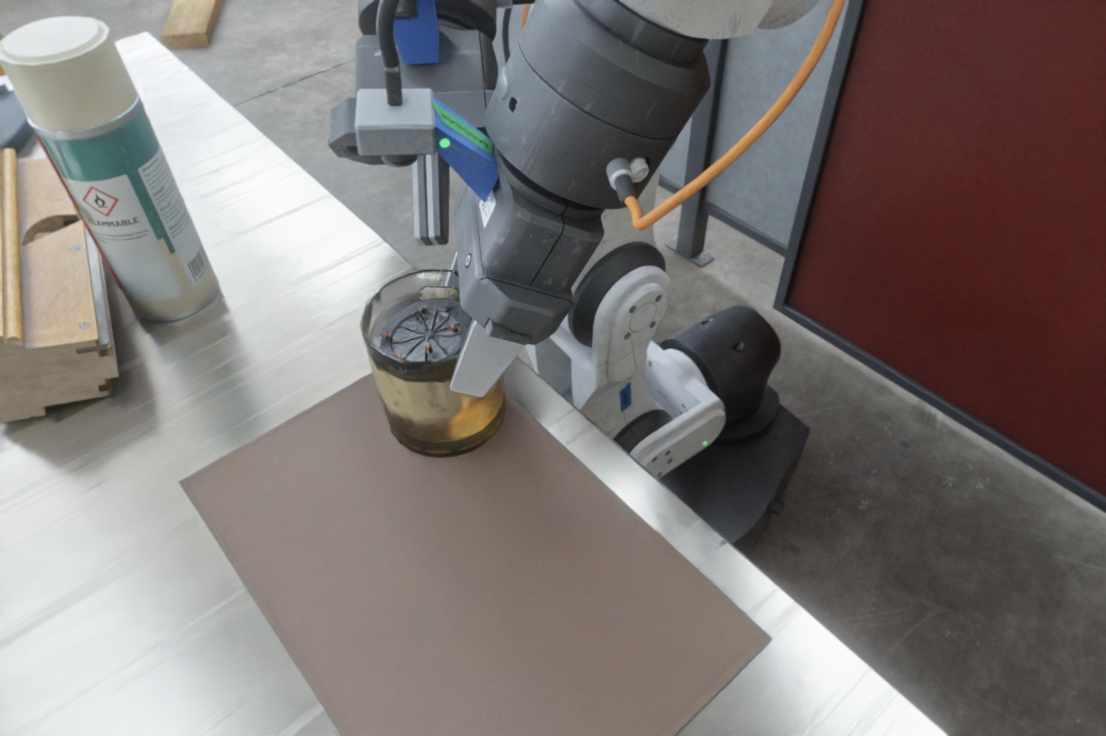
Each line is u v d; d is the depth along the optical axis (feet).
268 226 2.238
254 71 8.703
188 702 1.349
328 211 2.282
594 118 1.135
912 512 4.837
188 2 9.573
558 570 1.498
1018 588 4.493
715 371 4.130
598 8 1.096
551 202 1.270
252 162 2.457
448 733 1.301
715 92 5.388
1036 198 4.039
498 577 1.489
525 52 1.161
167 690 1.363
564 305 1.352
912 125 4.337
